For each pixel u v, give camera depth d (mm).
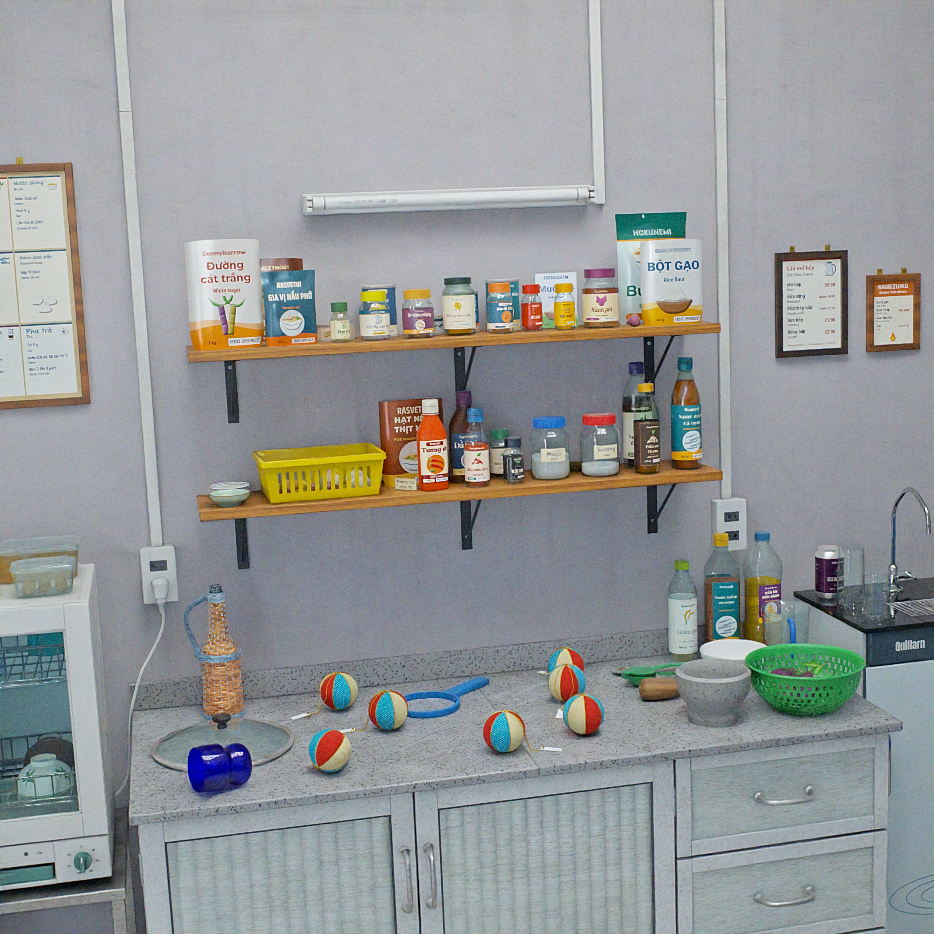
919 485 3403
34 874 2669
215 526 3047
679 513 3277
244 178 2957
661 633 3289
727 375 3240
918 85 3257
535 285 2977
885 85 3239
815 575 3254
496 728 2675
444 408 3121
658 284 3006
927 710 3045
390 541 3137
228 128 2936
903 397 3361
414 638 3181
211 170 2940
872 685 3007
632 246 3063
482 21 3019
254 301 2842
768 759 2765
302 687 3120
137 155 2904
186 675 3080
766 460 3306
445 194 2999
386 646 3169
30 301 2893
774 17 3159
